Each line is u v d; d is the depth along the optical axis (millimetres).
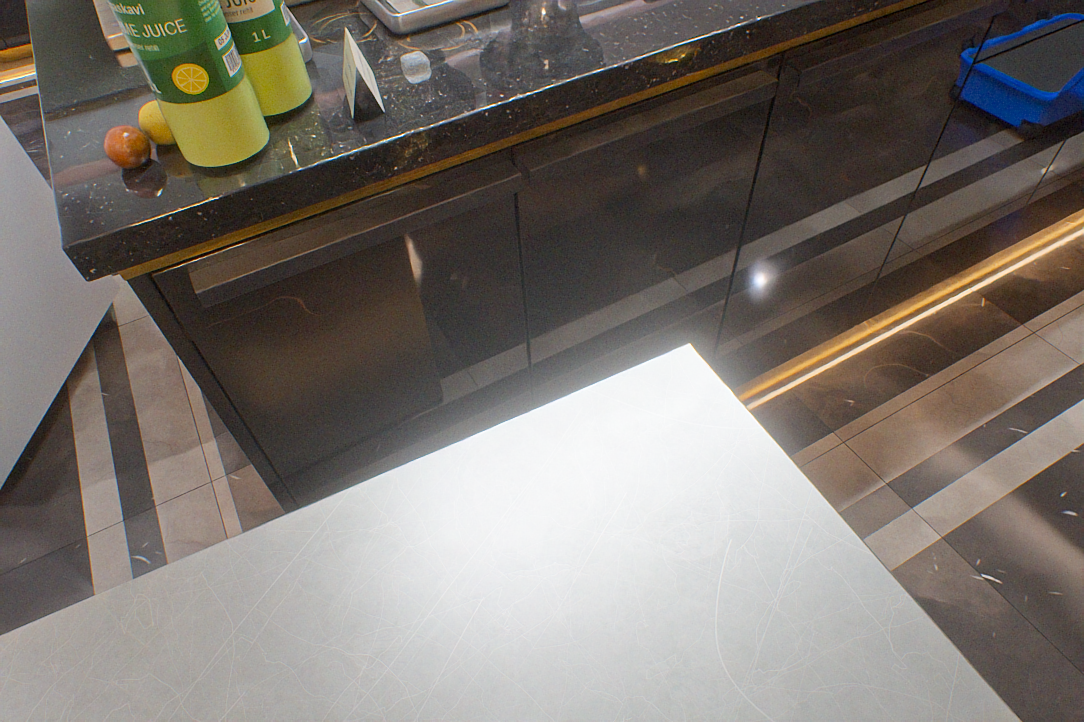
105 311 1714
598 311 1013
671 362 460
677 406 436
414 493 405
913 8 911
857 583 358
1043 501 1340
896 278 1457
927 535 1307
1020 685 1132
